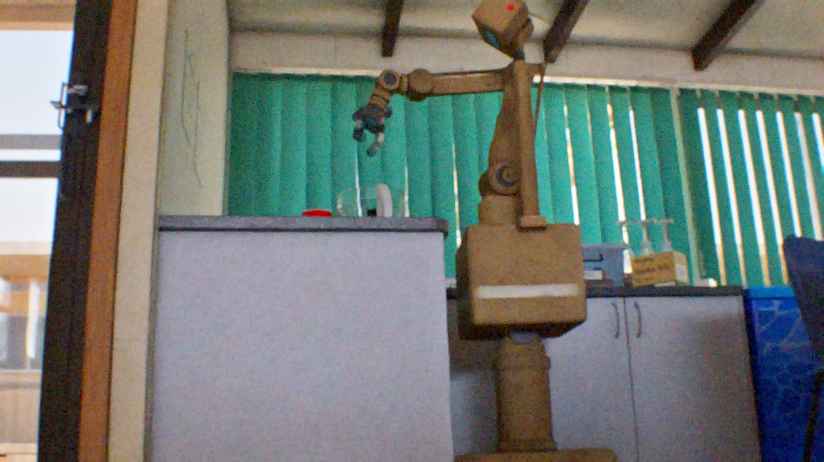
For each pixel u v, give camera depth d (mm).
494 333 2396
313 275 1969
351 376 1918
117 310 1830
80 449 1728
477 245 2275
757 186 4022
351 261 1992
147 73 1991
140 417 1776
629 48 4230
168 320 1890
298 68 3813
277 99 3789
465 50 4083
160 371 1856
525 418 2256
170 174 2148
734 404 3010
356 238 2009
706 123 4066
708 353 3049
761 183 4050
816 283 2225
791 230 4008
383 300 1977
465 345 2922
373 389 1917
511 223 2408
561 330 2388
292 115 3772
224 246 1956
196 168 2673
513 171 2465
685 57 4268
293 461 1847
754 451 2973
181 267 1927
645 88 4093
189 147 2519
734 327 3093
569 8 3743
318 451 1861
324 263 1980
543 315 2232
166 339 1878
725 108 4121
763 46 4260
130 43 1993
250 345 1903
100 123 1950
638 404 2956
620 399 2952
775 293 3106
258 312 1926
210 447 1828
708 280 3176
